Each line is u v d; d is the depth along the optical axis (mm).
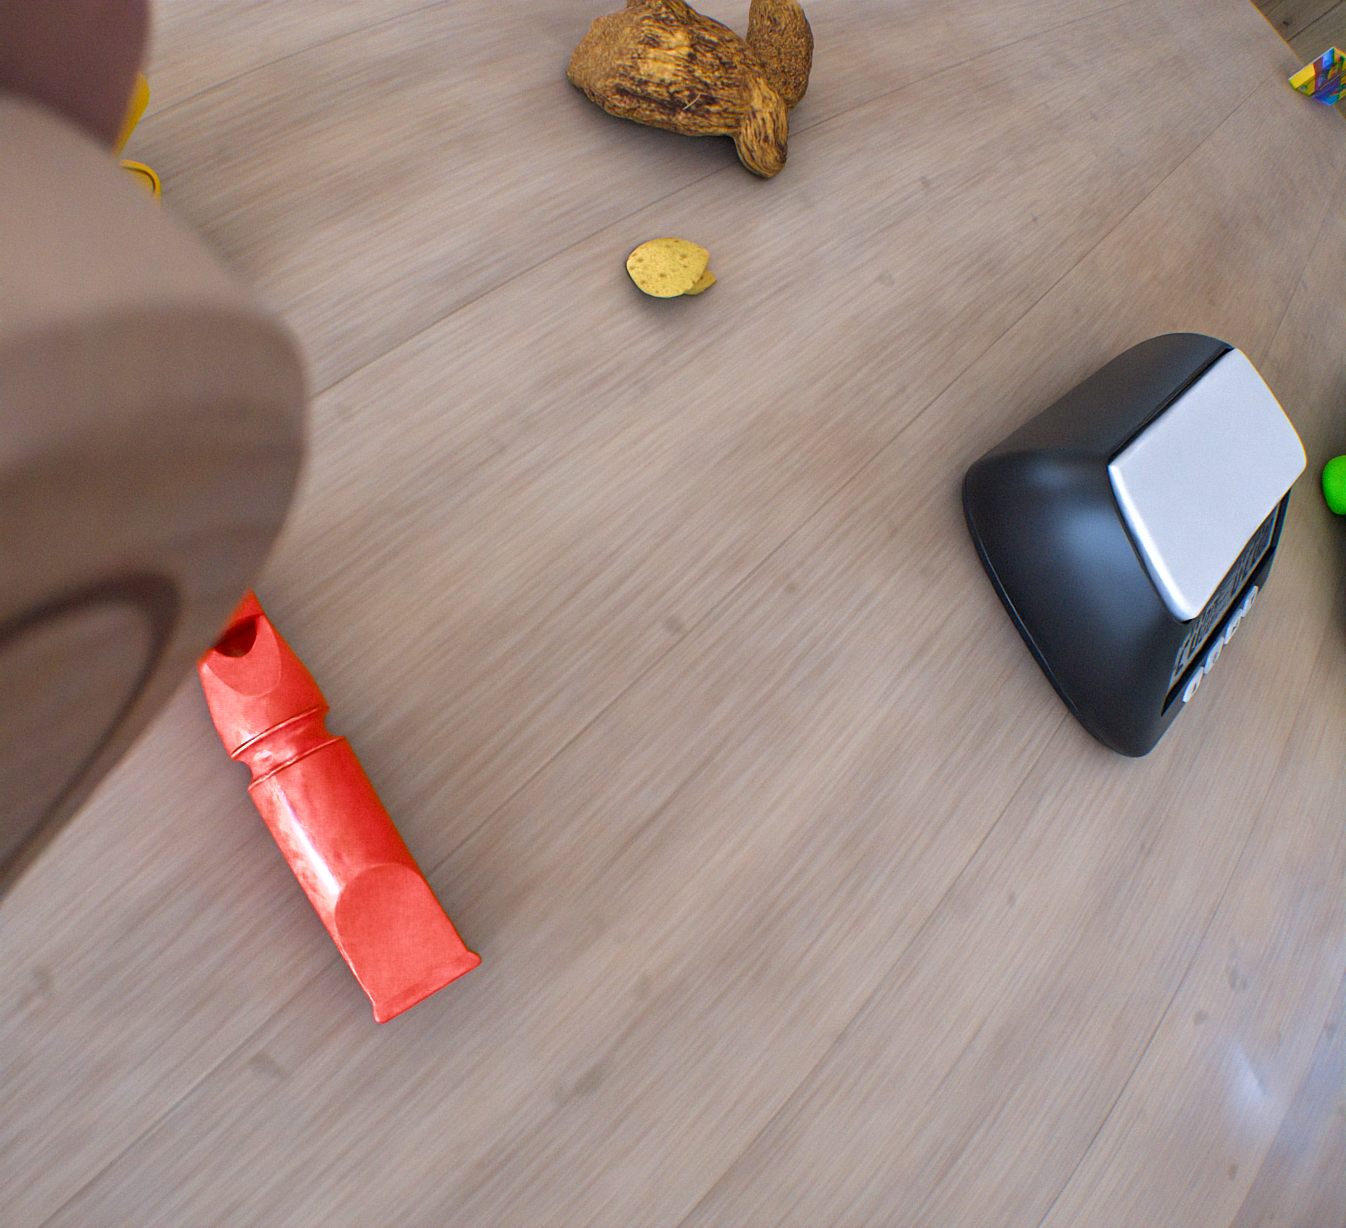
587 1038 176
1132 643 220
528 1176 163
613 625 201
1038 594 232
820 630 222
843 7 303
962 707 233
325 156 203
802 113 273
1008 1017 215
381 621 182
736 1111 183
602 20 226
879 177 278
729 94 226
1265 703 292
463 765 181
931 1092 202
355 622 180
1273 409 257
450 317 205
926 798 222
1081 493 217
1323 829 292
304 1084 153
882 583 233
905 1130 196
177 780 159
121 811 153
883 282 264
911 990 206
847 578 229
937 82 311
